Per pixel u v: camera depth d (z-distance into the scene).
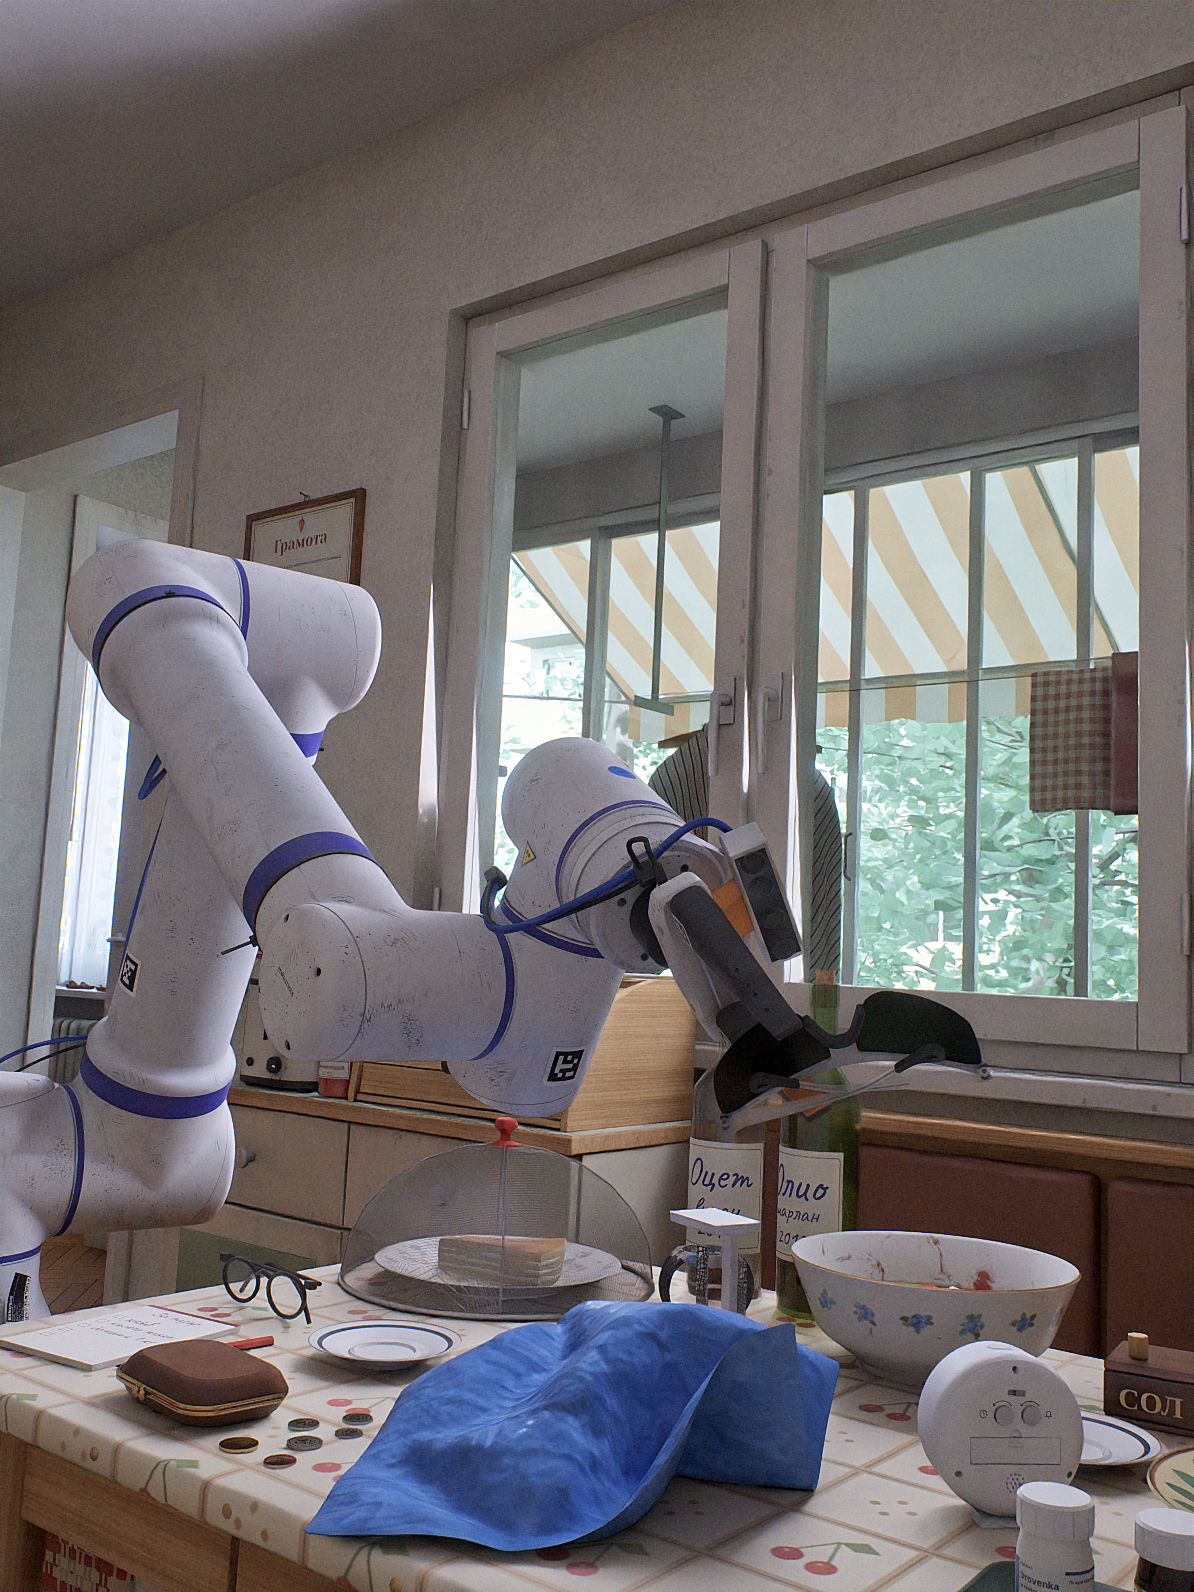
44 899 3.744
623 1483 0.850
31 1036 3.701
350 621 1.410
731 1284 1.159
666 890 0.820
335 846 0.985
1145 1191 1.577
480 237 2.539
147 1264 2.762
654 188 2.301
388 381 2.644
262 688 1.382
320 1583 0.875
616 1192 1.411
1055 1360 1.200
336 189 2.810
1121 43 1.841
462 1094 1.898
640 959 0.906
